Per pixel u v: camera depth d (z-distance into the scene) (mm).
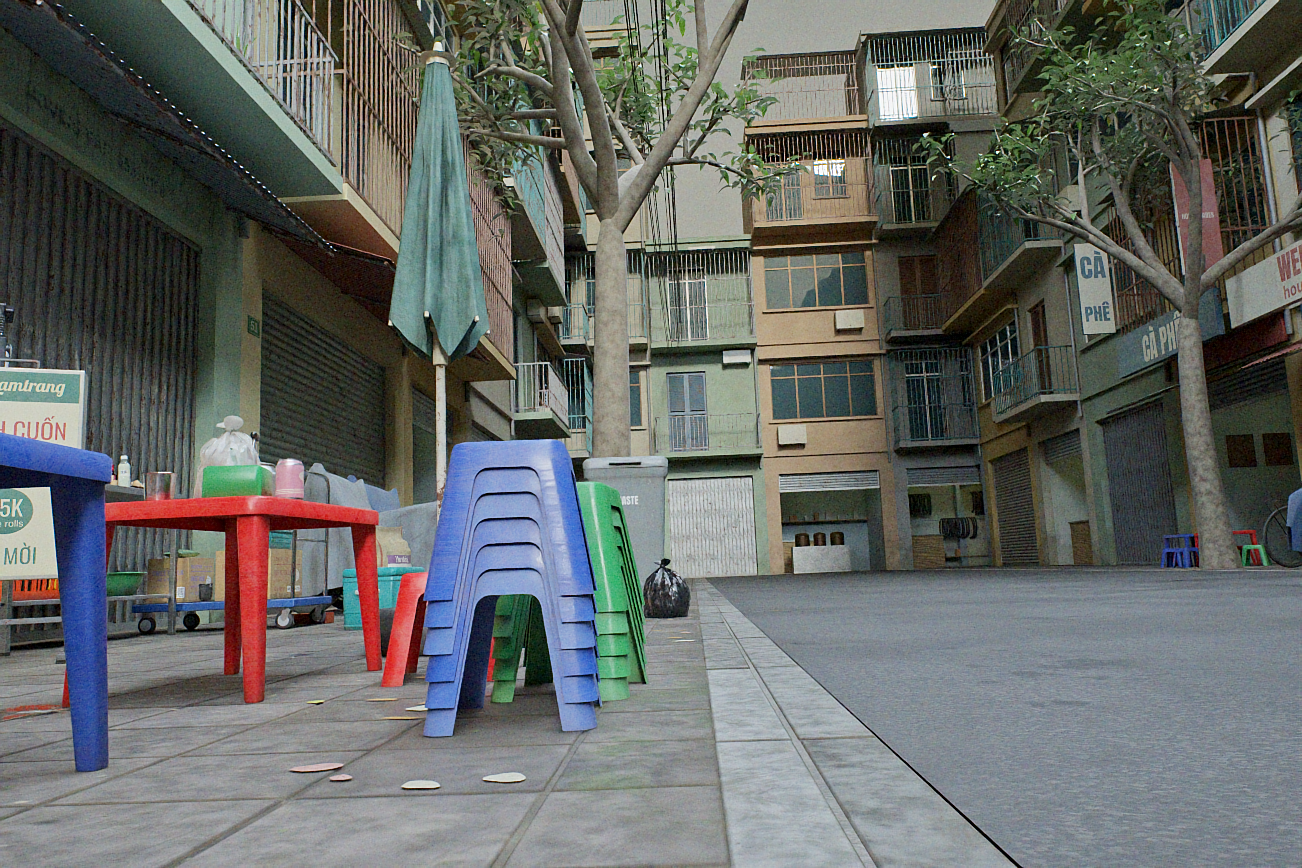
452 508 1581
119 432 5981
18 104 4985
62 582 1341
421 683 2284
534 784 1127
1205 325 12642
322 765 1289
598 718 1633
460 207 3458
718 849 842
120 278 6026
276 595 5470
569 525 1577
